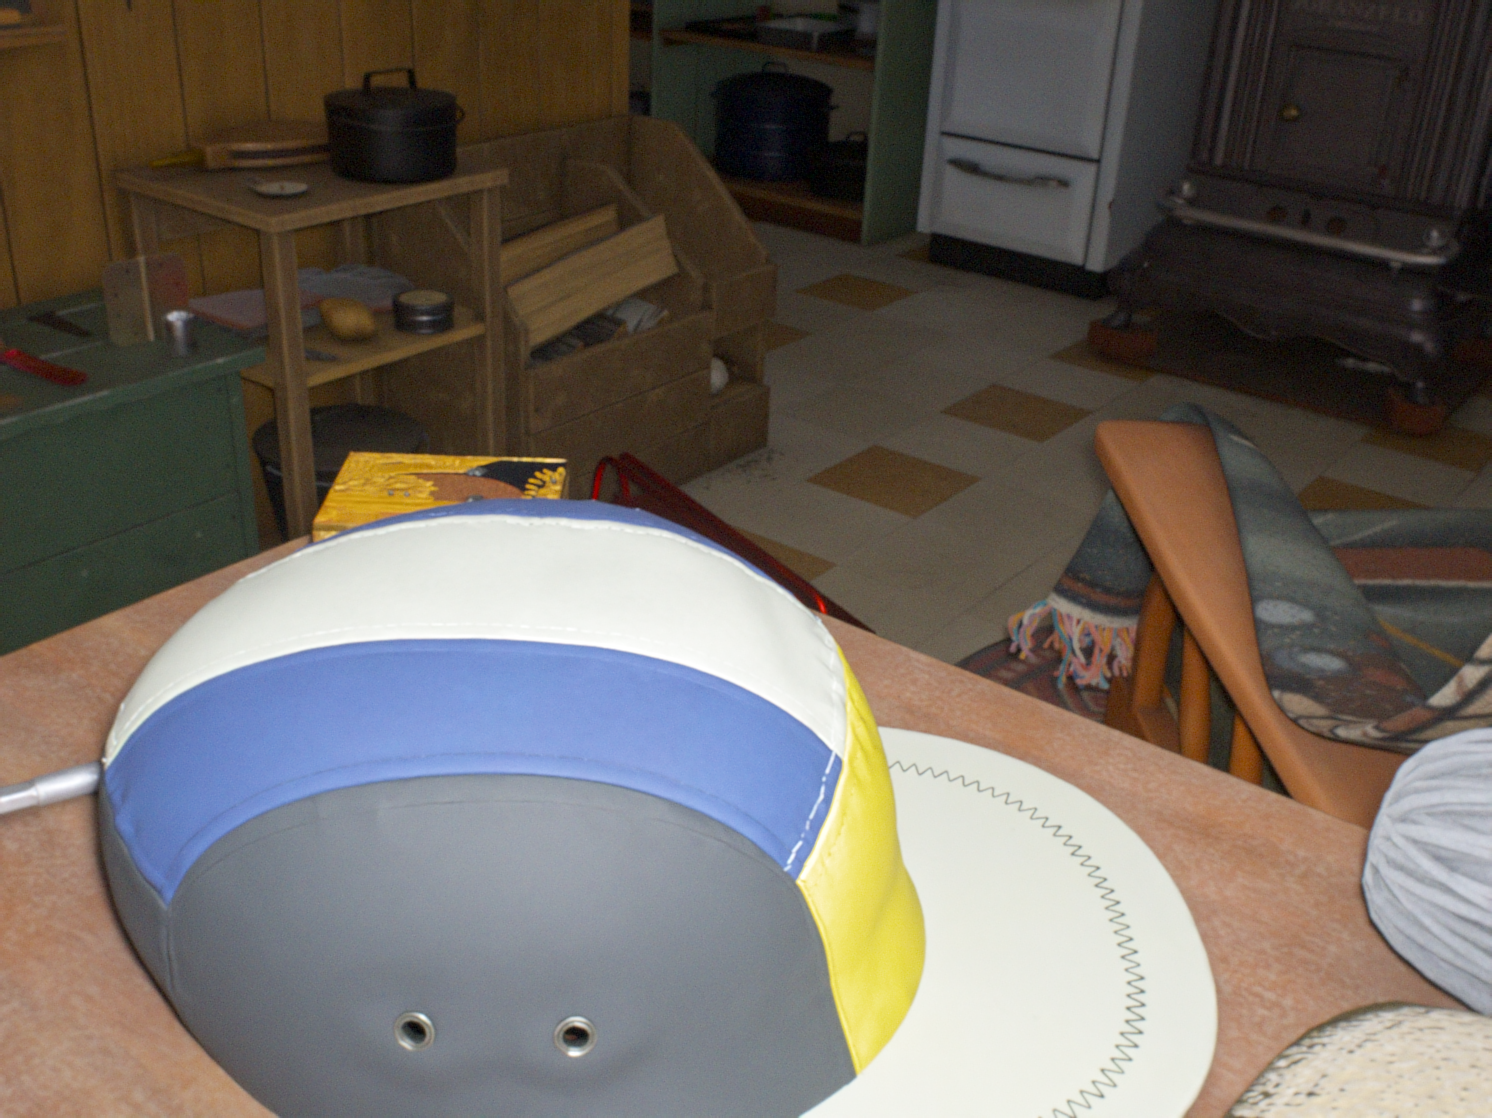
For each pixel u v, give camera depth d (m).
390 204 1.914
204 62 2.029
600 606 0.335
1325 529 1.311
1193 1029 0.363
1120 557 1.301
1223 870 0.426
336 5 2.167
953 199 3.775
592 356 2.312
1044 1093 0.343
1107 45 3.412
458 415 2.346
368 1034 0.303
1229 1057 0.361
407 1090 0.308
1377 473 2.802
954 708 0.497
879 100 3.895
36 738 0.458
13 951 0.375
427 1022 0.298
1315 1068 0.295
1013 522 2.535
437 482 0.536
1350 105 2.996
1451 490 2.746
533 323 2.271
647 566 0.355
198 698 0.323
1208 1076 0.356
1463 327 2.949
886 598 2.273
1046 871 0.415
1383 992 0.384
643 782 0.302
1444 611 1.190
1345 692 0.891
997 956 0.383
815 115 4.297
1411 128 2.955
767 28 4.067
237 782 0.306
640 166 2.727
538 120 2.559
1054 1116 0.337
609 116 2.695
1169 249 3.180
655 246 2.461
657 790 0.303
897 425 2.907
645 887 0.298
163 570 1.837
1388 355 2.943
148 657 0.503
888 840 0.354
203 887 0.307
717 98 4.355
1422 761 0.371
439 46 2.340
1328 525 1.316
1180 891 0.417
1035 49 3.510
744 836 0.310
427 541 0.359
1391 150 2.991
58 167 1.911
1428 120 2.931
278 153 1.992
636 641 0.326
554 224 2.429
